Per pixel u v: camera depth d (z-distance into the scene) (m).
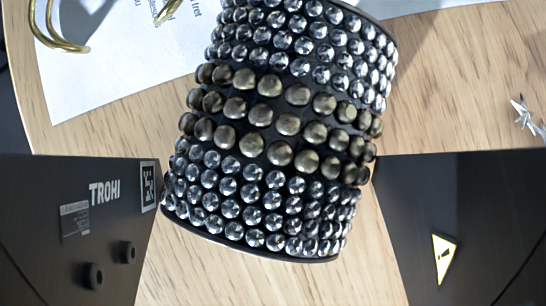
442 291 0.071
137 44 0.135
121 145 0.139
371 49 0.107
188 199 0.107
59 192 0.056
